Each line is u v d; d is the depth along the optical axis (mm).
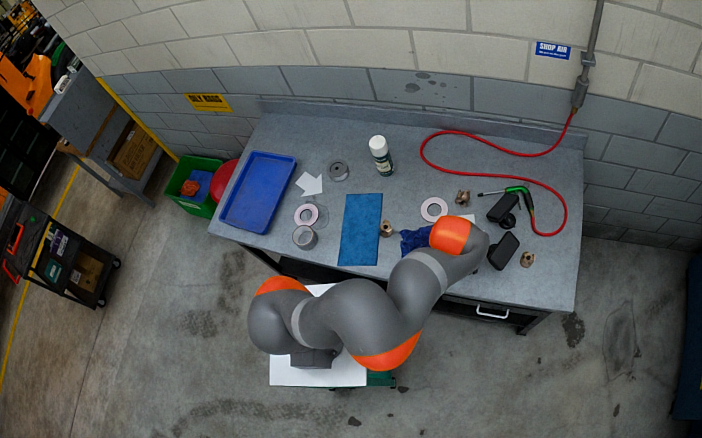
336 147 1723
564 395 1659
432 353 2003
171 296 2595
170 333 2444
